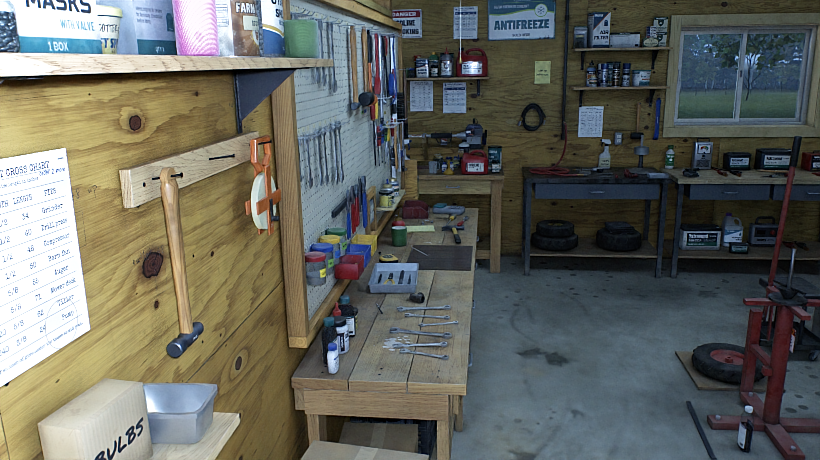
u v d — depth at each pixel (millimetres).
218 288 1463
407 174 4318
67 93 924
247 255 1640
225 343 1503
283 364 1940
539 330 4524
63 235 914
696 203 5938
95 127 993
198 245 1359
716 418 3280
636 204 6008
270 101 1800
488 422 3378
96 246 1000
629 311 4831
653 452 3083
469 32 5806
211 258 1424
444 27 5825
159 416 979
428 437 2667
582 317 4737
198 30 917
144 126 1137
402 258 3208
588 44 5626
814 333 4222
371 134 3160
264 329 1769
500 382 3799
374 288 2720
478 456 3086
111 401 890
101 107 1008
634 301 5029
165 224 1217
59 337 907
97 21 726
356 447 1788
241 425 1607
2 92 798
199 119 1356
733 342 4261
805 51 5676
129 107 1088
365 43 2731
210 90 1408
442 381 1958
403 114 4136
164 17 934
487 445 3174
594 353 4149
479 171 5538
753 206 5882
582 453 3090
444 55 5691
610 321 4653
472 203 6196
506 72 5857
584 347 4240
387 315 2484
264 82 1531
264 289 1769
